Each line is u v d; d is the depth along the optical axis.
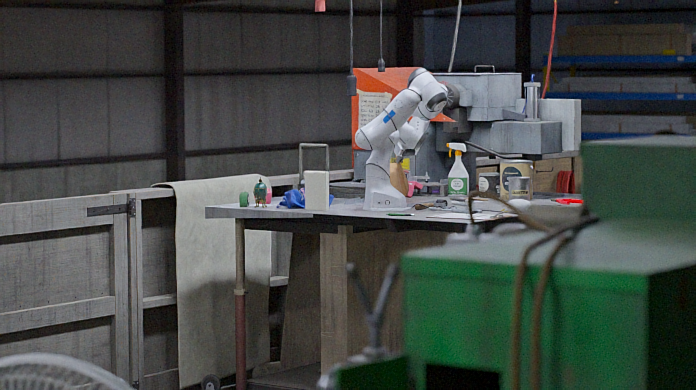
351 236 7.924
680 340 2.076
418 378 2.200
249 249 8.875
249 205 8.271
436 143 9.402
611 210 2.751
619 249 2.232
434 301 2.177
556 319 2.072
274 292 9.292
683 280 2.075
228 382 8.991
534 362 2.050
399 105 7.832
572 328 2.060
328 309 7.985
